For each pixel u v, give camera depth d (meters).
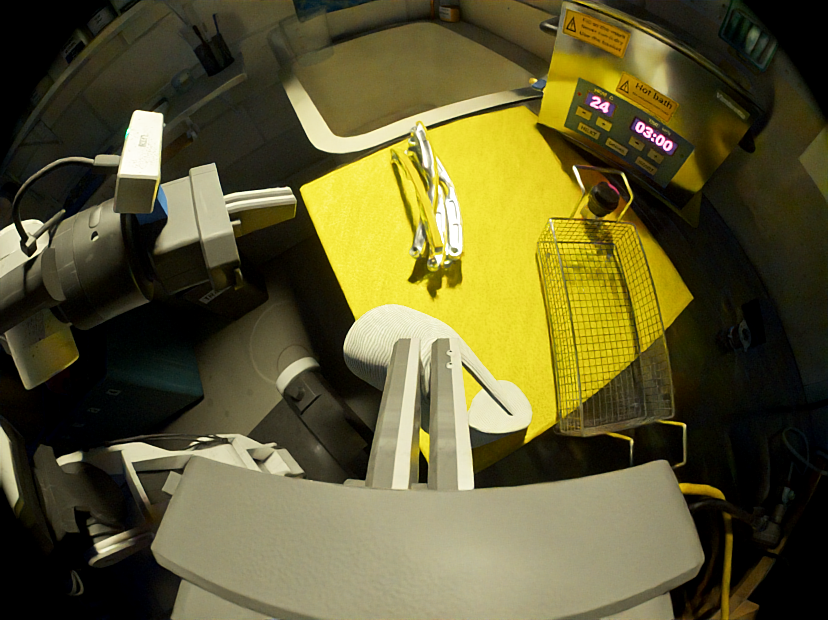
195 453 0.451
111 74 0.305
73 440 0.729
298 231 1.366
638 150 0.304
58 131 0.280
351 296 0.331
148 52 0.341
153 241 0.141
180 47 0.397
